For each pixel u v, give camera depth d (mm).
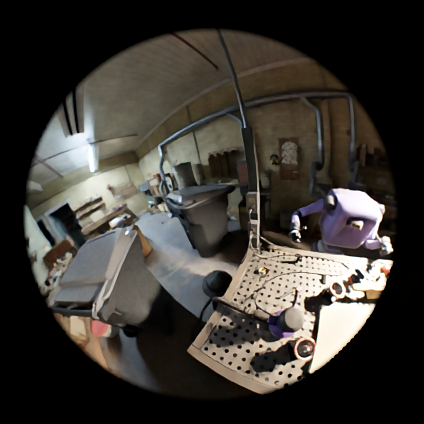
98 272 445
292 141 1380
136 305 562
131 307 497
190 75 1009
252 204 541
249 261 660
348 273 314
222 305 452
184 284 1429
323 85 536
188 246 2193
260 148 1774
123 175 3937
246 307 383
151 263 1912
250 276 565
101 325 621
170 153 3042
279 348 209
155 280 1016
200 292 1282
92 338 441
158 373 387
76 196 2401
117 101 982
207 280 1045
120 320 477
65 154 1249
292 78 737
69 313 193
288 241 1672
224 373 172
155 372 391
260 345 294
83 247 672
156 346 658
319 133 962
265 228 2149
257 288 489
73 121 508
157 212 4367
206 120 1810
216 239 1706
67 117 378
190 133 2343
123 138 2531
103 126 1412
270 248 703
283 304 369
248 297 459
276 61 628
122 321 491
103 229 3231
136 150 3993
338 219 511
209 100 1655
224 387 285
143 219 4177
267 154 1764
